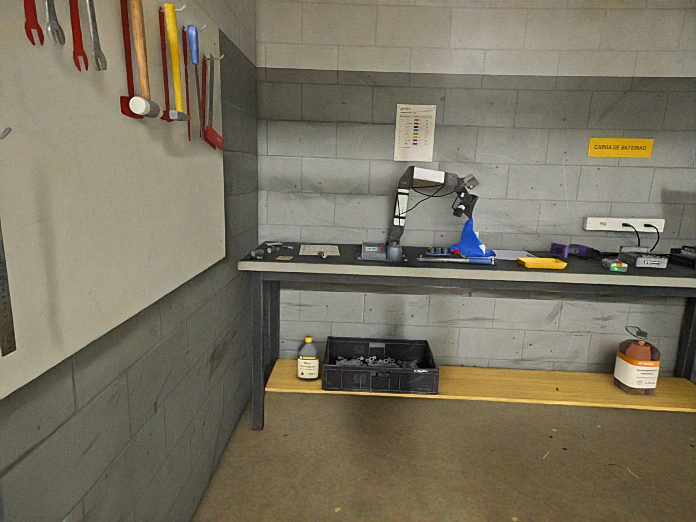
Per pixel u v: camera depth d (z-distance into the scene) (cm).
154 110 107.2
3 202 70.3
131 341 117.4
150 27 116.1
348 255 227.1
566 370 278.6
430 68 244.2
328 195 258.9
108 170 98.4
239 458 205.8
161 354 136.0
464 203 236.5
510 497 188.1
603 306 269.9
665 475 207.9
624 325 272.1
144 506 130.2
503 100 247.0
